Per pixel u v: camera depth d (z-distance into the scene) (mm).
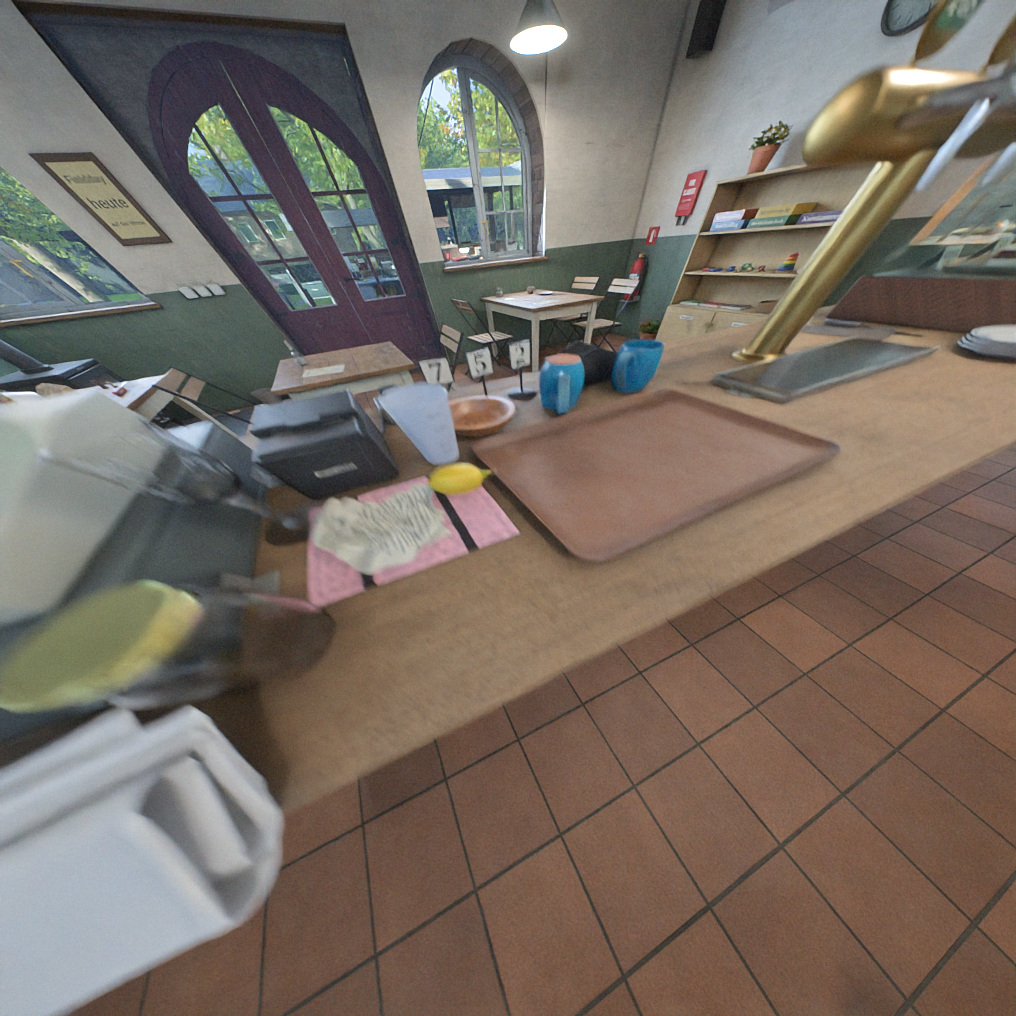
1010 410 426
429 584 281
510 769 752
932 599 988
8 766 199
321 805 729
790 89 1737
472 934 576
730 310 2399
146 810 133
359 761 186
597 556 275
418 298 2865
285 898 627
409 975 549
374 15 1534
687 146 2266
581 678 894
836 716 780
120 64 1486
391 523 341
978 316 654
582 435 461
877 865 599
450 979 542
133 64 1497
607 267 3139
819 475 353
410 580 286
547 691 875
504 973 543
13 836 127
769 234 2122
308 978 554
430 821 694
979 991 497
